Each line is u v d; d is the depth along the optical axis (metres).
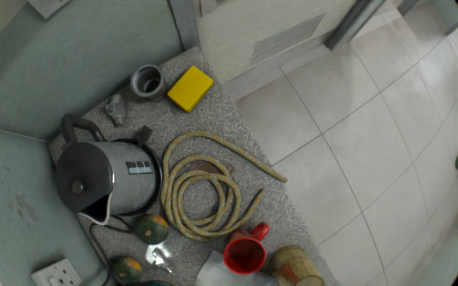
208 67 0.594
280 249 0.535
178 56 0.597
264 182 0.561
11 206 0.323
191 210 0.553
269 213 0.553
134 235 0.545
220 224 0.550
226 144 0.559
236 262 0.503
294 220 0.550
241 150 0.558
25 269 0.260
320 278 0.383
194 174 0.552
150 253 0.540
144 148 0.552
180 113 0.580
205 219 0.540
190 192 0.558
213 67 1.002
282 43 1.139
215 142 0.572
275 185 0.560
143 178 0.463
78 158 0.345
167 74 0.591
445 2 1.187
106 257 0.520
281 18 0.864
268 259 0.539
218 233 0.525
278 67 1.535
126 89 0.587
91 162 0.345
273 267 0.502
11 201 0.330
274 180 0.562
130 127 0.576
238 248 0.538
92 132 0.497
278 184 0.561
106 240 0.542
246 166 0.565
